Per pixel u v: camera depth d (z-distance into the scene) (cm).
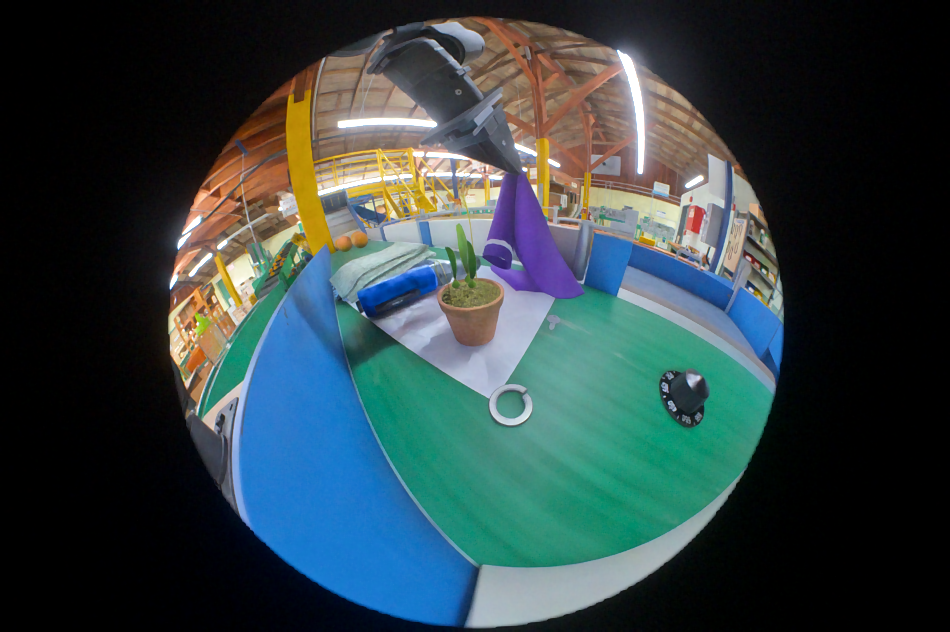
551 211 317.6
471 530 5.4
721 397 6.0
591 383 12.2
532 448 9.1
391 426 10.7
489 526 5.5
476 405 12.0
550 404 11.4
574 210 352.3
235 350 38.5
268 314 88.0
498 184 1003.1
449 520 5.9
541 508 6.0
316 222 85.1
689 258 53.6
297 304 9.2
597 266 23.1
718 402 5.9
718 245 32.6
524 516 5.8
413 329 19.6
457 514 6.2
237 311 193.2
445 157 553.8
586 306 20.9
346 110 146.7
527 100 260.9
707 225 35.5
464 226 40.4
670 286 39.8
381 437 9.9
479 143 14.5
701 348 11.6
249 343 53.3
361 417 10.6
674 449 5.7
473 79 161.4
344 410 8.5
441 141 13.9
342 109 137.3
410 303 24.6
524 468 8.1
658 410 8.6
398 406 12.1
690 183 215.0
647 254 47.3
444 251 48.0
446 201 912.3
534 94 138.7
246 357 46.7
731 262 61.2
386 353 16.8
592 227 20.5
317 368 8.2
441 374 14.5
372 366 15.5
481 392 12.8
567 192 334.6
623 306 20.3
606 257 21.3
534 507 6.1
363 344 18.2
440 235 49.5
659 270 45.9
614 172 494.2
